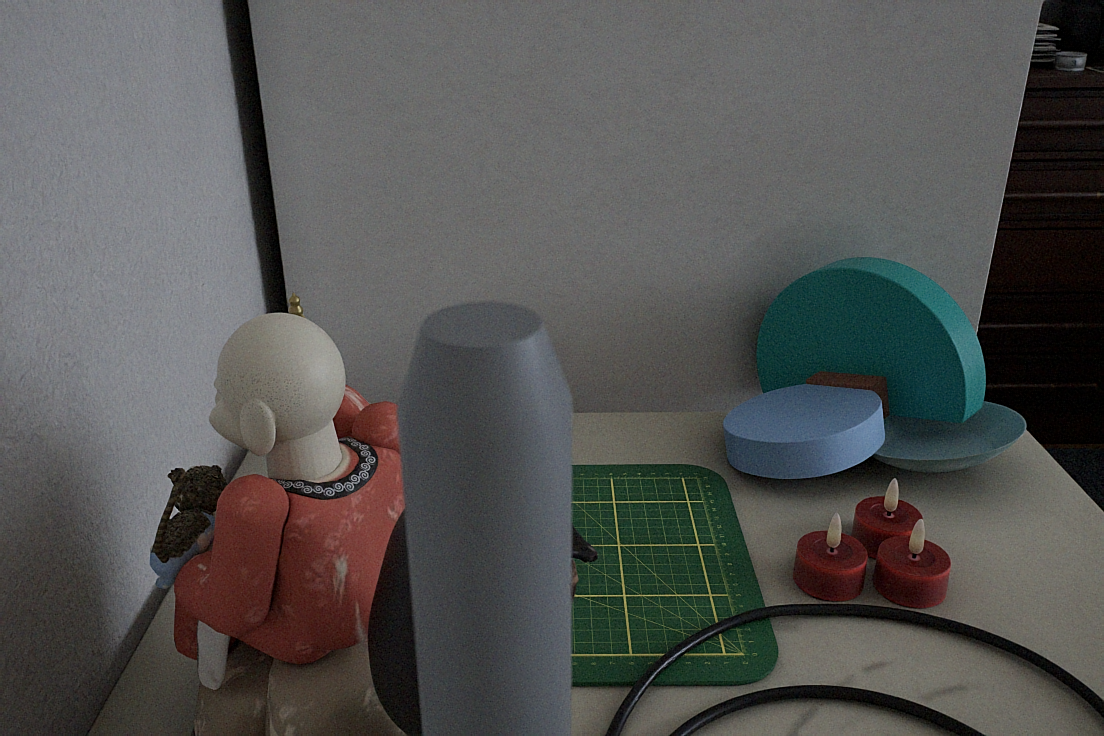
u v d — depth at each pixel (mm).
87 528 507
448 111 746
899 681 507
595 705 493
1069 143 1959
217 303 703
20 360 444
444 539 130
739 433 681
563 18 718
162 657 527
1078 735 474
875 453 675
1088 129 1948
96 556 516
